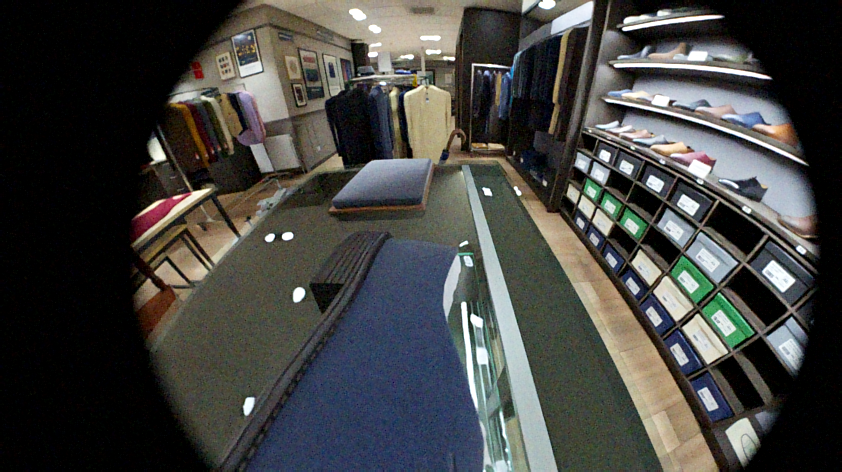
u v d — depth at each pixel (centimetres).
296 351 5.6
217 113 148.5
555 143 283.3
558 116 174.7
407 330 8.0
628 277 131.5
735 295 66.1
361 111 186.6
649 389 90.7
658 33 93.8
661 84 113.2
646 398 87.3
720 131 83.0
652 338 112.6
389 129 219.4
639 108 138.4
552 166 299.8
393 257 11.6
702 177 77.4
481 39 286.8
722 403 61.5
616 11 100.2
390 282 9.9
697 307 81.3
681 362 87.1
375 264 10.7
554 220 218.0
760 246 53.2
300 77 253.0
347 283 8.6
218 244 162.3
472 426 6.3
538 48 183.7
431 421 5.7
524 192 268.6
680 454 64.0
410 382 6.3
